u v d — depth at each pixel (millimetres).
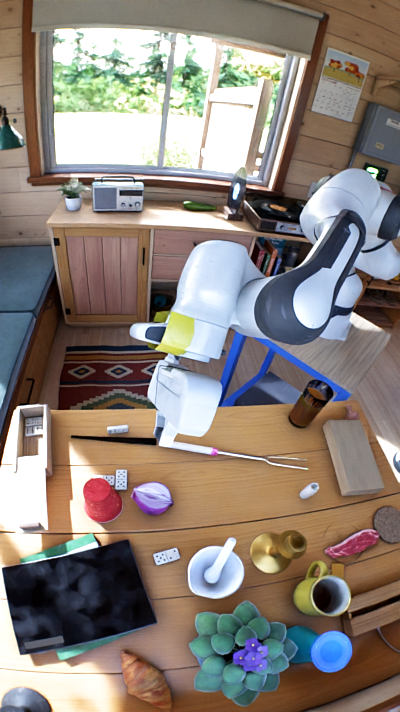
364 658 413
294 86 1376
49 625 408
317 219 446
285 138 1580
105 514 560
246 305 419
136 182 1554
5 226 1782
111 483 634
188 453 718
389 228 542
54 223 1431
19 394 1272
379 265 811
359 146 1566
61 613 427
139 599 467
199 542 575
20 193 1639
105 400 1667
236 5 960
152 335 400
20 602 425
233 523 613
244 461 720
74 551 517
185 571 531
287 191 1852
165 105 1453
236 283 422
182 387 366
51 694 331
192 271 415
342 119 1480
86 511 582
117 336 2040
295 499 662
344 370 968
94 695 344
